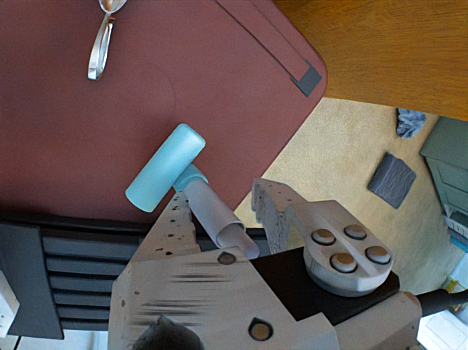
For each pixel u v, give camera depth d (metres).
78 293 0.197
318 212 0.068
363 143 1.157
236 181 0.256
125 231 0.215
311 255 0.050
